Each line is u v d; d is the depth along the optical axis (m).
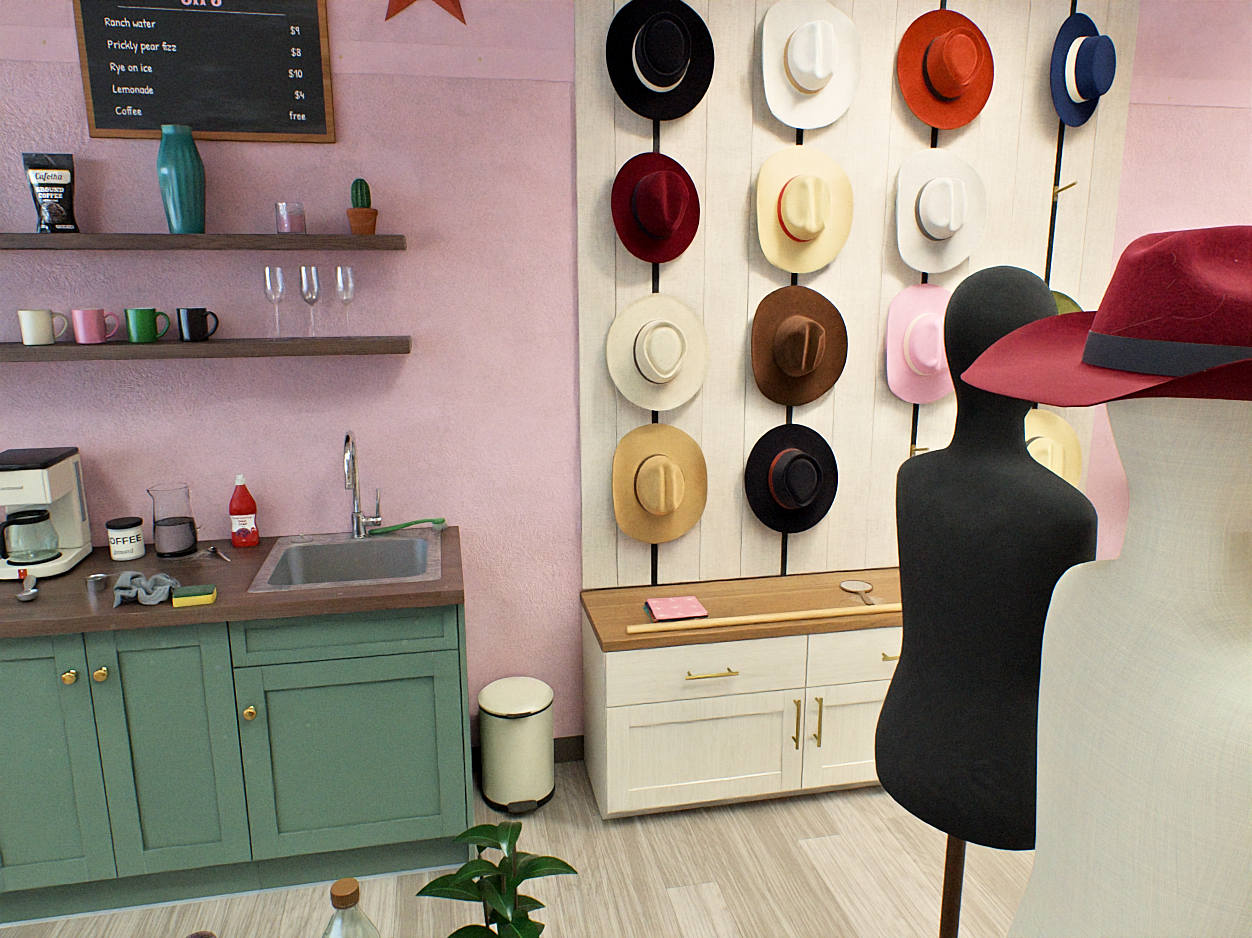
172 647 2.306
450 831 2.566
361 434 2.850
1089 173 3.143
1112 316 0.771
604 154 2.798
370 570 2.818
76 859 2.365
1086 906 0.850
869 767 2.968
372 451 2.868
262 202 2.651
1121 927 0.815
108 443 2.705
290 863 2.557
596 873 2.639
